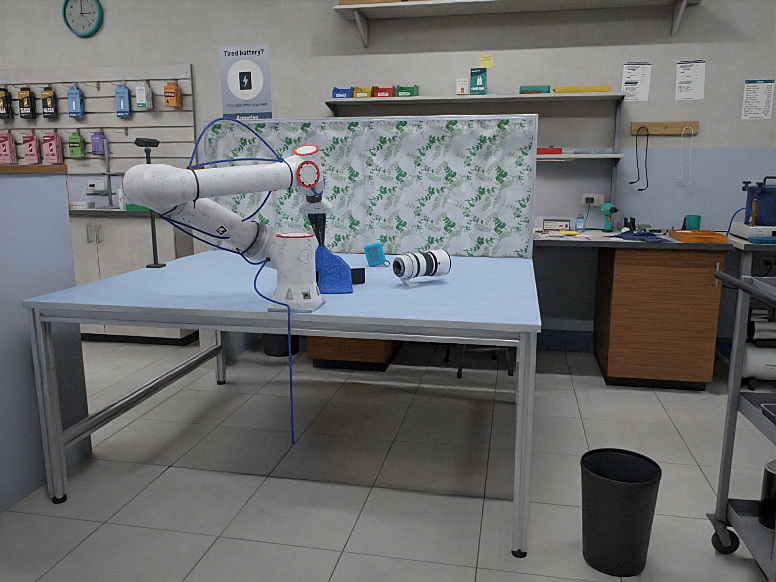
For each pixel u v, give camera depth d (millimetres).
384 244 3123
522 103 3729
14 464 2156
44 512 2114
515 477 1819
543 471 2396
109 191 4055
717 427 2800
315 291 1894
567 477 2349
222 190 1683
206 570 1809
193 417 2919
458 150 2957
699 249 3063
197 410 3003
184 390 3274
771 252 3616
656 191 3675
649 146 3637
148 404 3079
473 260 2901
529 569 1812
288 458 2506
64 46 4231
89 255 4017
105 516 2089
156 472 2391
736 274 3675
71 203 4049
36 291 2227
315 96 3962
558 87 3462
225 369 3372
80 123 4294
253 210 3219
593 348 3918
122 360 3783
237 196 3206
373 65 3856
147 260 3942
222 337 3330
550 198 3800
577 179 3749
